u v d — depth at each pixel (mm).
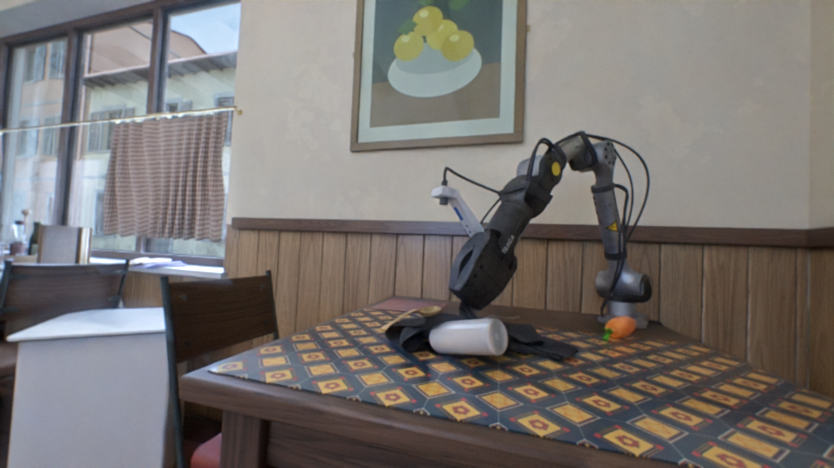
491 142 1100
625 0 1023
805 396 403
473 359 482
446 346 471
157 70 1860
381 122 1232
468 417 310
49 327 979
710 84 949
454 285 526
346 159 1281
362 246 1244
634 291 783
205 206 1420
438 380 397
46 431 908
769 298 888
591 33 1047
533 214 605
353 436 312
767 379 458
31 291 1042
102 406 964
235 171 1437
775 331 881
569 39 1066
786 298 878
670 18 986
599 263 1011
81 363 943
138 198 1524
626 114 1008
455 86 1156
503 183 1104
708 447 279
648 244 975
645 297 774
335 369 416
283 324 1330
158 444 1027
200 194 1407
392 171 1223
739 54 932
